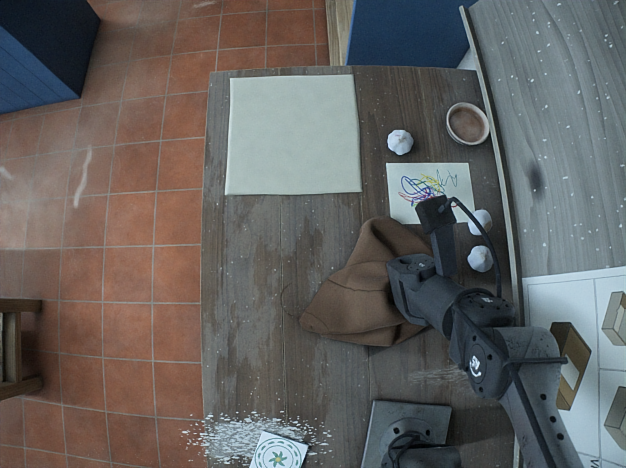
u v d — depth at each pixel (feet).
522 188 1.339
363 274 2.048
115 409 4.393
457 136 2.234
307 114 2.342
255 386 2.020
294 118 2.337
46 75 4.528
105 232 4.880
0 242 4.863
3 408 4.346
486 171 2.263
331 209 2.220
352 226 2.199
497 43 1.432
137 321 4.637
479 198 2.228
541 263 1.245
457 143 2.302
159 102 5.271
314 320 2.033
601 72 1.012
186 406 4.417
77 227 4.898
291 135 2.314
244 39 5.478
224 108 2.361
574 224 1.128
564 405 1.072
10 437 4.259
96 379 4.473
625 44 0.930
